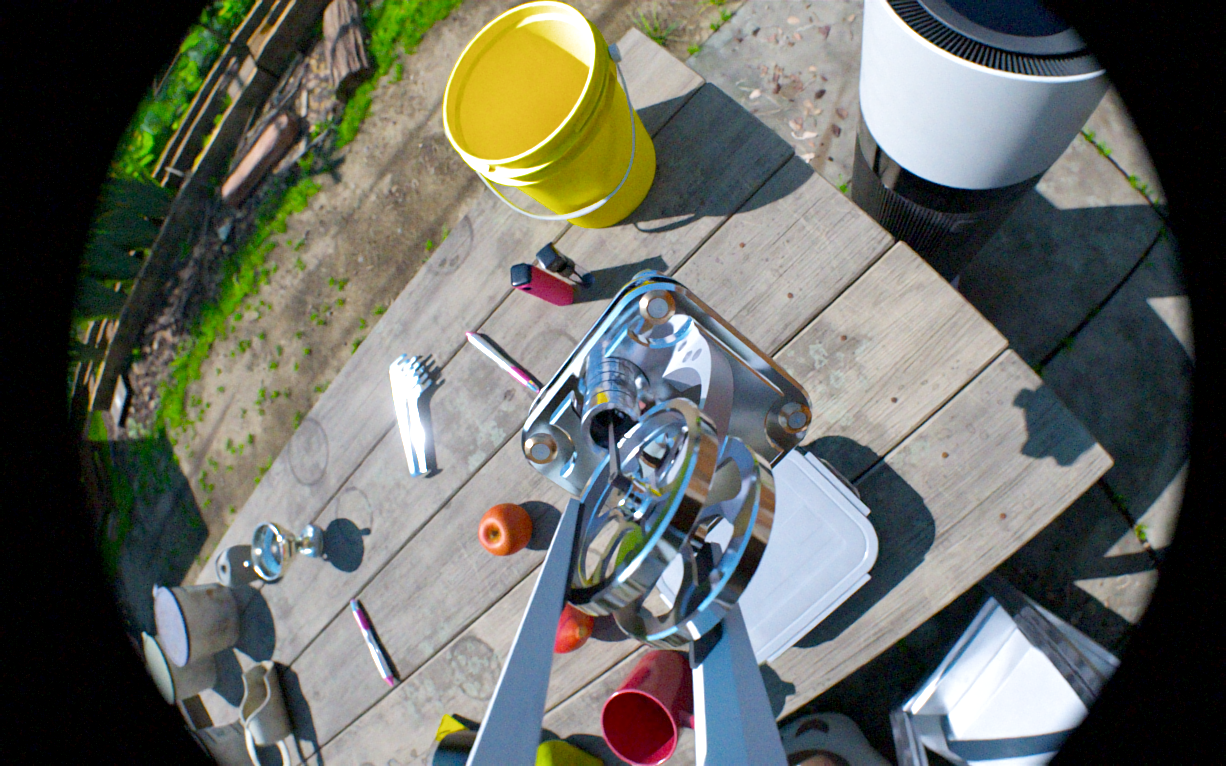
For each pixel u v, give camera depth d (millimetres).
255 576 803
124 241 2298
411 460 675
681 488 111
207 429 2269
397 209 1838
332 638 749
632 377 204
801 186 530
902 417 477
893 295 488
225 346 2250
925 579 456
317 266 2013
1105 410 987
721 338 200
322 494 775
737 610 125
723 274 556
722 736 101
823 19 1294
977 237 614
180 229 2465
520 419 641
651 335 198
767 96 1340
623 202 570
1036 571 1018
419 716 672
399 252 1820
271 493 830
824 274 515
